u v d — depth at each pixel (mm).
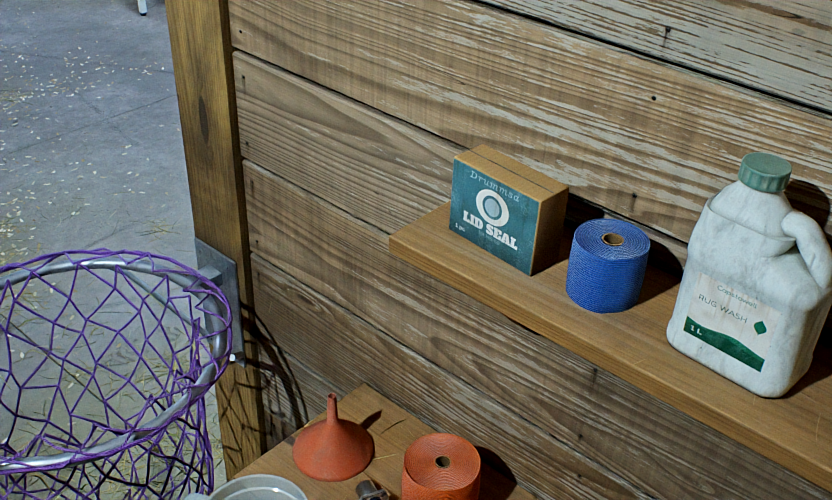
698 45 874
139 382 2726
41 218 3452
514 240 985
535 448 1301
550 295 964
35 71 4576
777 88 839
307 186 1409
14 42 4879
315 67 1275
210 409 2644
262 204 1520
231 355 1500
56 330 2910
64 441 1309
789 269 780
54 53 4777
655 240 1005
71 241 3332
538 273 996
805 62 812
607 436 1190
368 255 1378
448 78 1112
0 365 2762
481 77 1076
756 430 809
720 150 904
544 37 990
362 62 1205
